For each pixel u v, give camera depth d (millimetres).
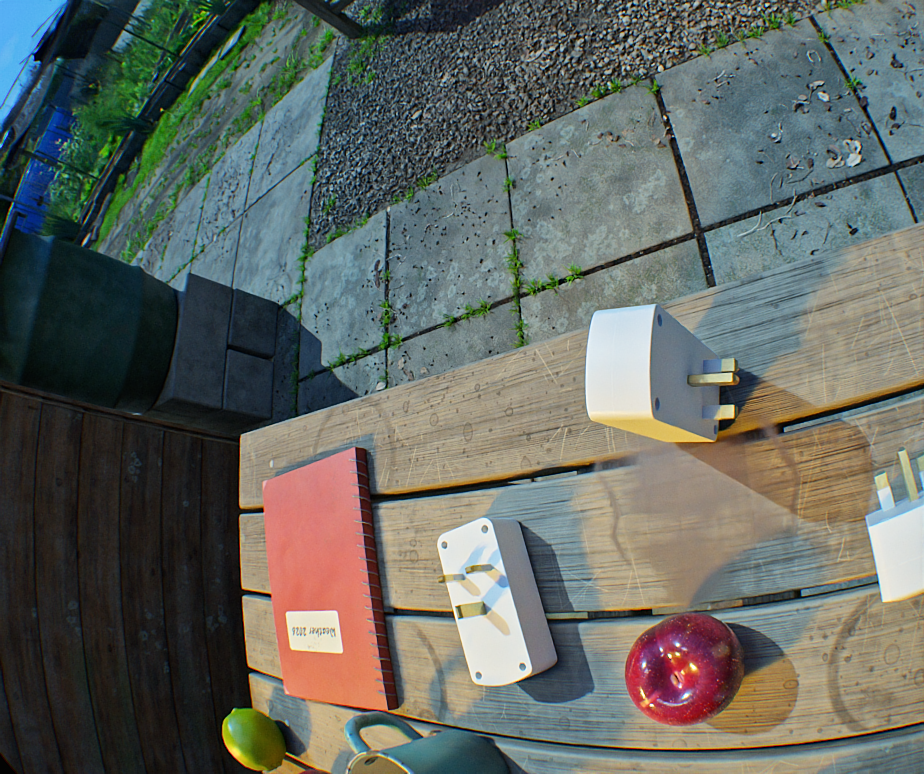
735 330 291
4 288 1139
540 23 1530
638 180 1208
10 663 827
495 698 322
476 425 385
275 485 497
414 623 377
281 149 2398
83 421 1249
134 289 1532
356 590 402
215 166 2985
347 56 2261
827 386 253
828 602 225
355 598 401
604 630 294
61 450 1167
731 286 298
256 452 552
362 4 2377
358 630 392
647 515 297
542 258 1323
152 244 3517
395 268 1641
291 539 465
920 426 216
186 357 1657
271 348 1950
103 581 1161
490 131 1552
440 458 397
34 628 931
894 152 848
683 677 223
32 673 870
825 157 944
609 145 1278
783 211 986
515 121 1497
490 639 303
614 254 1206
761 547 255
